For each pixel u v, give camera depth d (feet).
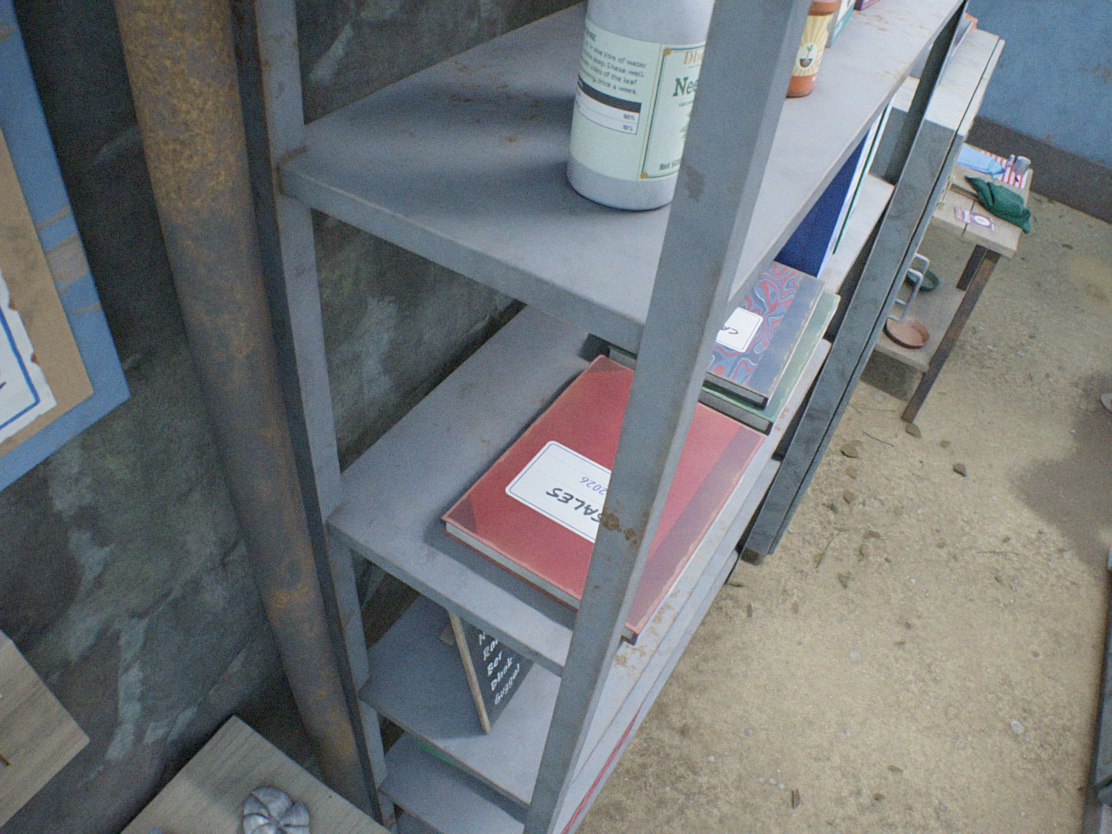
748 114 1.021
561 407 2.758
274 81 1.488
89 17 1.318
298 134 1.614
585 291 1.383
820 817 5.722
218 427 1.746
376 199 1.531
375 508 2.471
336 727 2.884
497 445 2.707
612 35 1.350
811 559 7.461
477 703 3.015
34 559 1.754
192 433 2.097
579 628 1.970
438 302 2.943
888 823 5.708
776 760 6.032
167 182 1.312
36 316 1.329
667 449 1.456
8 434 1.372
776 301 3.235
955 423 9.047
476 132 1.767
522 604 2.286
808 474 6.385
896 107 4.436
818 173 1.807
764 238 1.571
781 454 6.094
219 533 2.409
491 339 3.083
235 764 2.665
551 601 2.302
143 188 1.606
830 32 2.444
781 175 1.775
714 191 1.115
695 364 1.315
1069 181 13.334
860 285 5.217
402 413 3.161
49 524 1.776
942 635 6.969
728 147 1.064
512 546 2.337
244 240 1.455
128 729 2.410
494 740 3.156
